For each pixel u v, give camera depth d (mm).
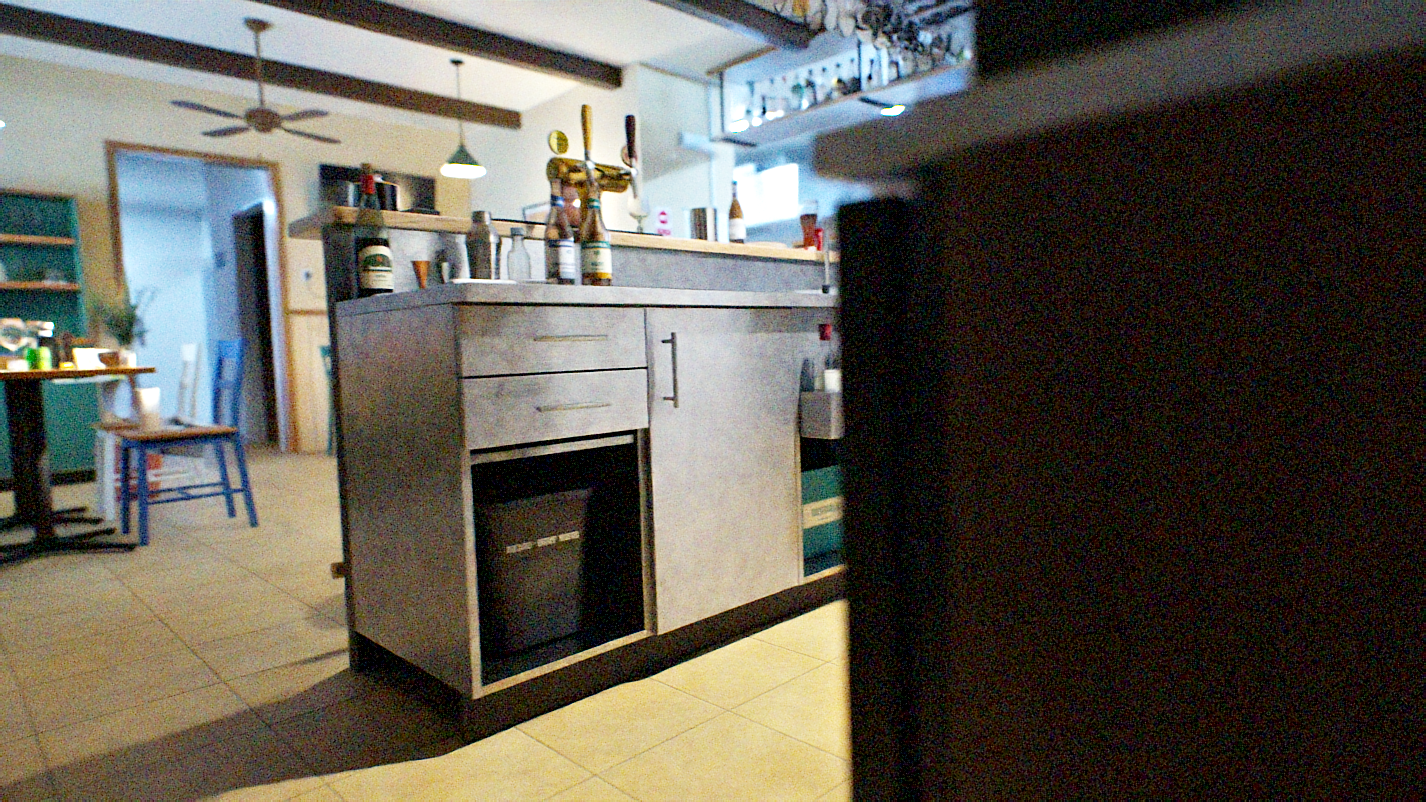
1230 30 387
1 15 4512
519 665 1641
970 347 492
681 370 1855
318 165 6570
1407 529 354
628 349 1745
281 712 1738
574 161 2208
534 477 1987
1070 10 495
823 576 2246
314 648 2112
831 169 556
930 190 528
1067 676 464
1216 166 395
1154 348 420
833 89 5192
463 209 7455
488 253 2002
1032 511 472
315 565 2956
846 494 593
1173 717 426
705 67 5859
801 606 2276
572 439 1737
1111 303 433
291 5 4311
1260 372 388
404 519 1697
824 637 2063
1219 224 396
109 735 1664
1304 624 383
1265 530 391
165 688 1891
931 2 3632
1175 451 416
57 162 5436
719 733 1573
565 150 2175
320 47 5267
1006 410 479
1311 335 373
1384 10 348
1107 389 438
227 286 7437
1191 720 420
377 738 1603
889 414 562
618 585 1885
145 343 9750
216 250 7615
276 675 1942
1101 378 439
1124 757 445
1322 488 374
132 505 4353
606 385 1706
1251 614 398
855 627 596
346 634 2209
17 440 3827
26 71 5321
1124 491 435
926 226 532
